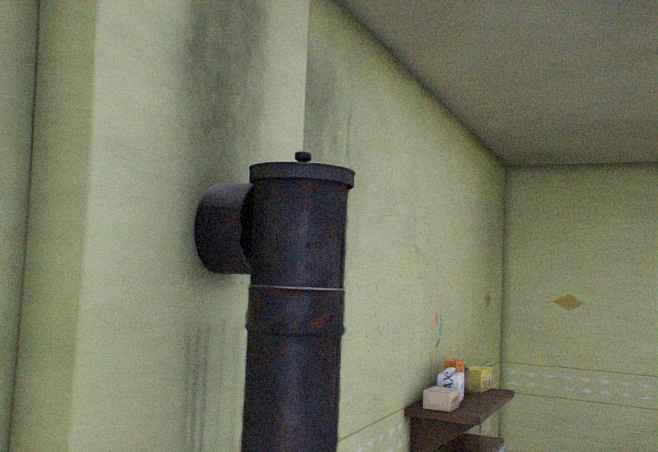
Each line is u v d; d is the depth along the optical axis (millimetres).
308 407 851
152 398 842
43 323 749
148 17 824
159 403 854
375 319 1794
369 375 1760
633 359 3222
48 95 769
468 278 2774
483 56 1855
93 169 745
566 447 3305
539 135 2771
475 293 2898
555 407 3335
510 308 3444
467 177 2726
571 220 3364
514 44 1758
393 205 1910
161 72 847
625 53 1802
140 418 823
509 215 3477
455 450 2157
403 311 2009
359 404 1699
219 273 961
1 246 742
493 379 3283
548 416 3344
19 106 760
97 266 752
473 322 2870
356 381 1678
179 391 891
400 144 1956
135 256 808
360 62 1666
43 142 767
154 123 836
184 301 896
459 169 2603
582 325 3313
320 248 865
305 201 862
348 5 1552
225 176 979
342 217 893
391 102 1879
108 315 769
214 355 962
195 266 917
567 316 3341
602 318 3283
